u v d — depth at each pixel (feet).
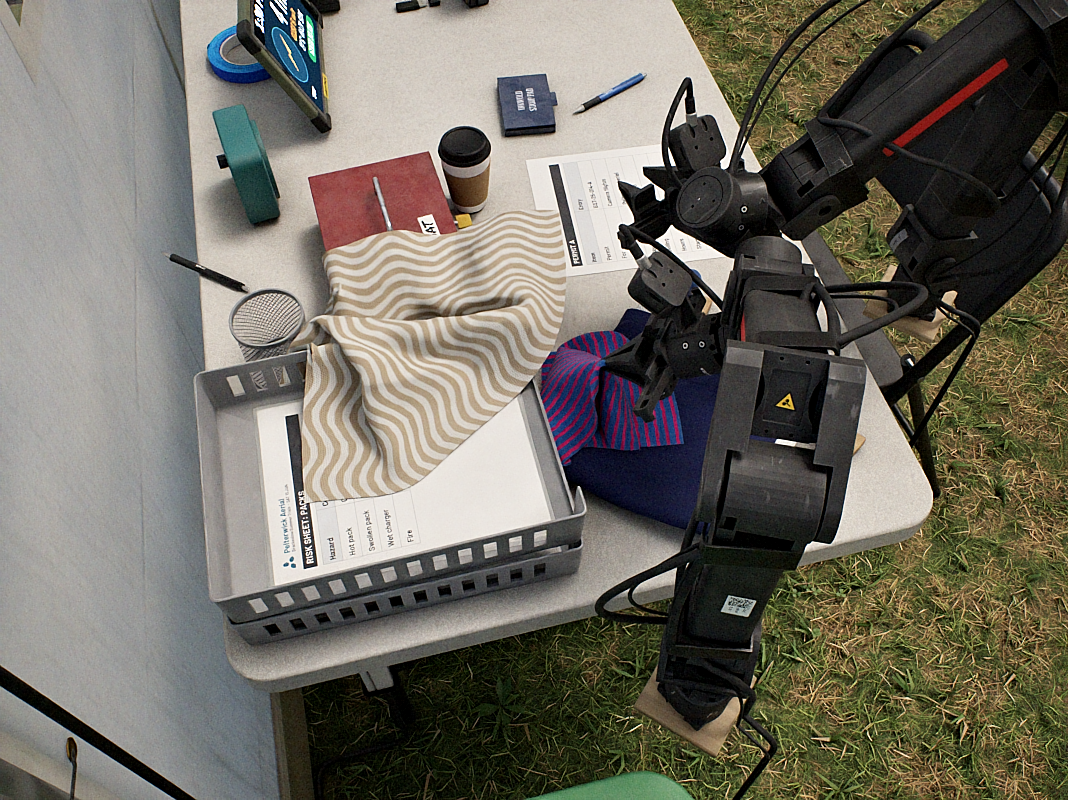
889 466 3.496
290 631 3.115
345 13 5.004
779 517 1.965
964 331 4.280
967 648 5.601
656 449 3.491
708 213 2.966
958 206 3.286
